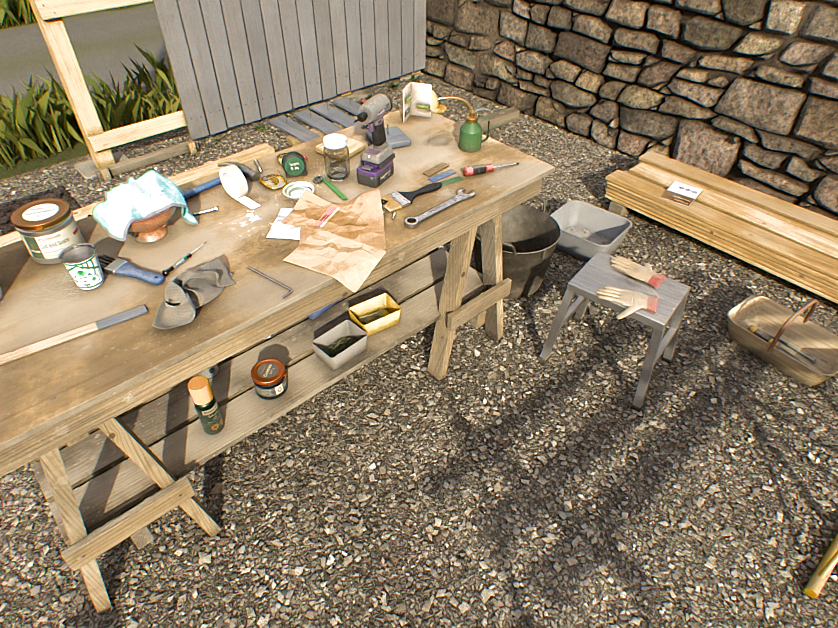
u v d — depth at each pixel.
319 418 2.109
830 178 2.929
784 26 2.790
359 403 2.162
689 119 3.356
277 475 1.928
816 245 2.630
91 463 1.622
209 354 1.313
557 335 2.246
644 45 3.321
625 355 2.363
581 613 1.607
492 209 1.794
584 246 2.774
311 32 3.890
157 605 1.614
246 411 1.764
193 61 3.466
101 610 1.587
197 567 1.696
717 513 1.831
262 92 3.870
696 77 3.182
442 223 1.641
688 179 3.125
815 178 2.990
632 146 3.671
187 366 1.287
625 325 2.496
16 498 1.855
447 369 2.295
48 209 1.460
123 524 1.447
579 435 2.060
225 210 1.683
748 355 2.366
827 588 1.661
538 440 2.044
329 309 2.122
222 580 1.670
